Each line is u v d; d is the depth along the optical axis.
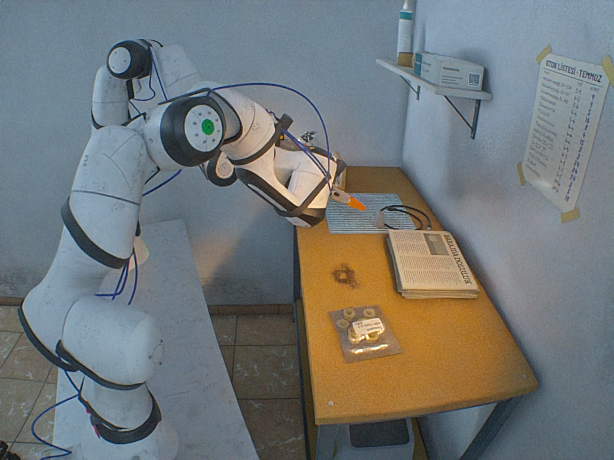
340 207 1.358
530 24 0.694
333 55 1.478
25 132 1.484
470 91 0.911
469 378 0.731
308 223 0.866
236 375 1.768
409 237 1.139
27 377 1.572
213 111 0.541
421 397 0.697
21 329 1.848
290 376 1.780
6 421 1.353
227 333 2.006
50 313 0.446
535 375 0.737
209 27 1.373
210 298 2.070
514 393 0.702
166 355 0.877
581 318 0.604
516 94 0.802
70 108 1.465
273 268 1.996
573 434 0.583
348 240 1.181
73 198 0.466
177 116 0.501
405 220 1.293
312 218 0.857
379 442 1.089
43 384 1.555
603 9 0.499
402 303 0.939
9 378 1.549
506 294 0.892
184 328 0.960
